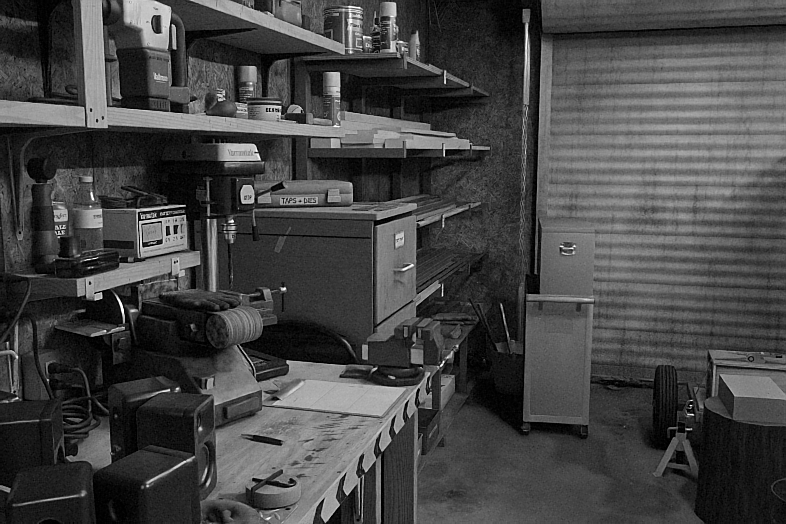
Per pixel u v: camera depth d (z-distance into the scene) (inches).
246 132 84.50
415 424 83.71
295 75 121.19
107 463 59.46
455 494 130.70
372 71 135.52
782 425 113.02
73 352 75.68
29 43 68.34
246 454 61.29
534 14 185.29
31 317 63.67
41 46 69.51
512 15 195.71
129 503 39.88
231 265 82.93
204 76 97.01
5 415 49.75
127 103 68.62
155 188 87.83
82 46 57.36
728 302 189.21
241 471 58.03
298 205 95.60
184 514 42.17
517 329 194.19
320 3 132.53
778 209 182.89
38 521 38.12
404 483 84.62
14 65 66.77
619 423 165.70
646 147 189.76
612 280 196.10
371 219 87.88
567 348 154.11
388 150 118.80
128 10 64.48
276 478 54.32
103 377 74.54
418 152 145.64
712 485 119.66
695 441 155.48
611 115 190.93
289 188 94.91
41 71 69.89
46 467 41.56
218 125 78.51
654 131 188.44
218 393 67.02
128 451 54.25
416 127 171.77
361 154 120.12
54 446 50.90
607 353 199.22
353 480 60.25
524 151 199.51
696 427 163.40
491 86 199.64
